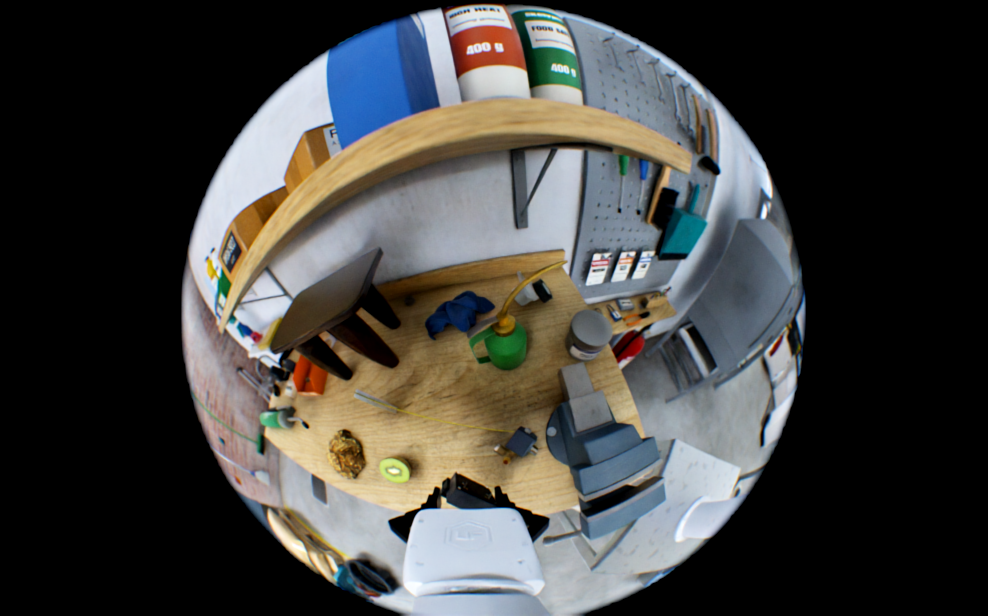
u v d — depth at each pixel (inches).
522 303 16.37
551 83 2.19
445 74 4.64
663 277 23.48
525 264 19.79
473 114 2.17
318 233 12.71
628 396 10.12
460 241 17.61
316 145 2.44
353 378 14.07
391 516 22.24
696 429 22.78
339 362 12.43
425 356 14.99
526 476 8.17
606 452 5.08
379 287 19.45
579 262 20.23
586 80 4.25
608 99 5.34
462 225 16.25
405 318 18.46
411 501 7.12
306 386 13.34
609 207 14.47
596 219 15.68
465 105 1.97
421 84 2.21
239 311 13.93
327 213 11.55
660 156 2.35
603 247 18.57
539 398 11.51
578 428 7.37
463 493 5.28
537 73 1.98
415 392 12.84
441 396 12.48
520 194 14.06
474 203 14.64
